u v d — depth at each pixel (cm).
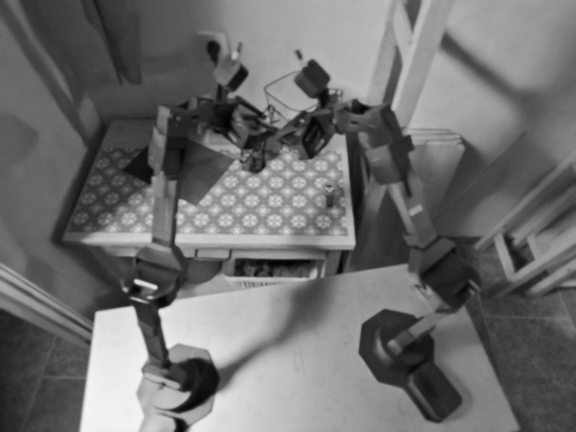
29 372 159.7
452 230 183.6
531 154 136.0
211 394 92.6
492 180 149.4
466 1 90.5
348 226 99.2
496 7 91.6
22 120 89.6
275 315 104.7
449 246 64.1
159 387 81.1
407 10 92.7
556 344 164.7
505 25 95.4
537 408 150.6
